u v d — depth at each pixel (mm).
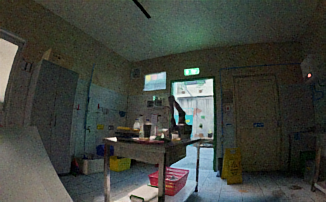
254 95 2806
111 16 2319
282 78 2526
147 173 2583
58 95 1809
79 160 2185
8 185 265
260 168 2424
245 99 2872
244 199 1397
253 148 2595
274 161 2345
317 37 1660
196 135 7222
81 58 2663
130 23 2547
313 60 1669
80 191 1426
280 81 2536
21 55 1509
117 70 3699
